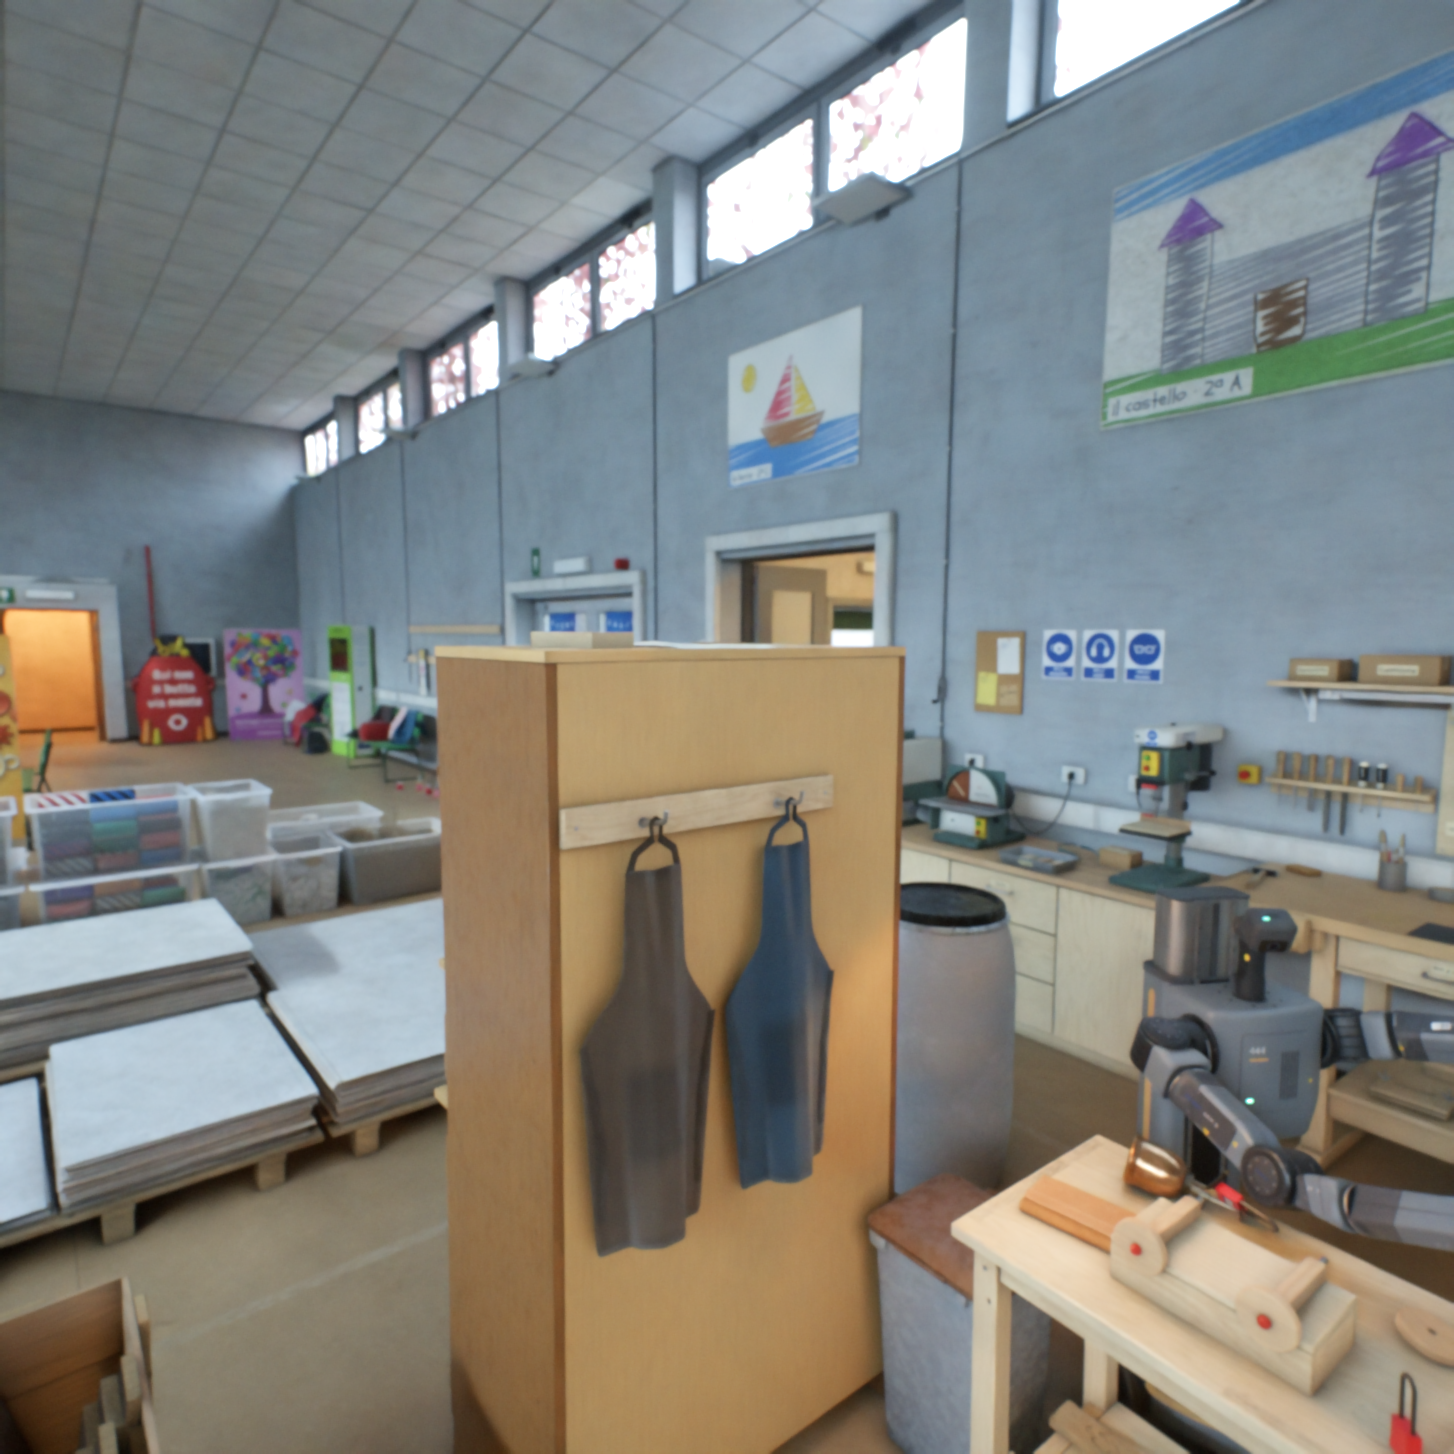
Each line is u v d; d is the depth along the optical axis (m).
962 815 4.622
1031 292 4.662
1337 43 3.598
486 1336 1.910
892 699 2.058
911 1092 2.935
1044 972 4.059
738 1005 1.798
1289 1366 1.366
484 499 10.066
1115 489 4.373
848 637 8.689
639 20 5.452
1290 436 3.783
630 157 6.975
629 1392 1.766
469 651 1.770
